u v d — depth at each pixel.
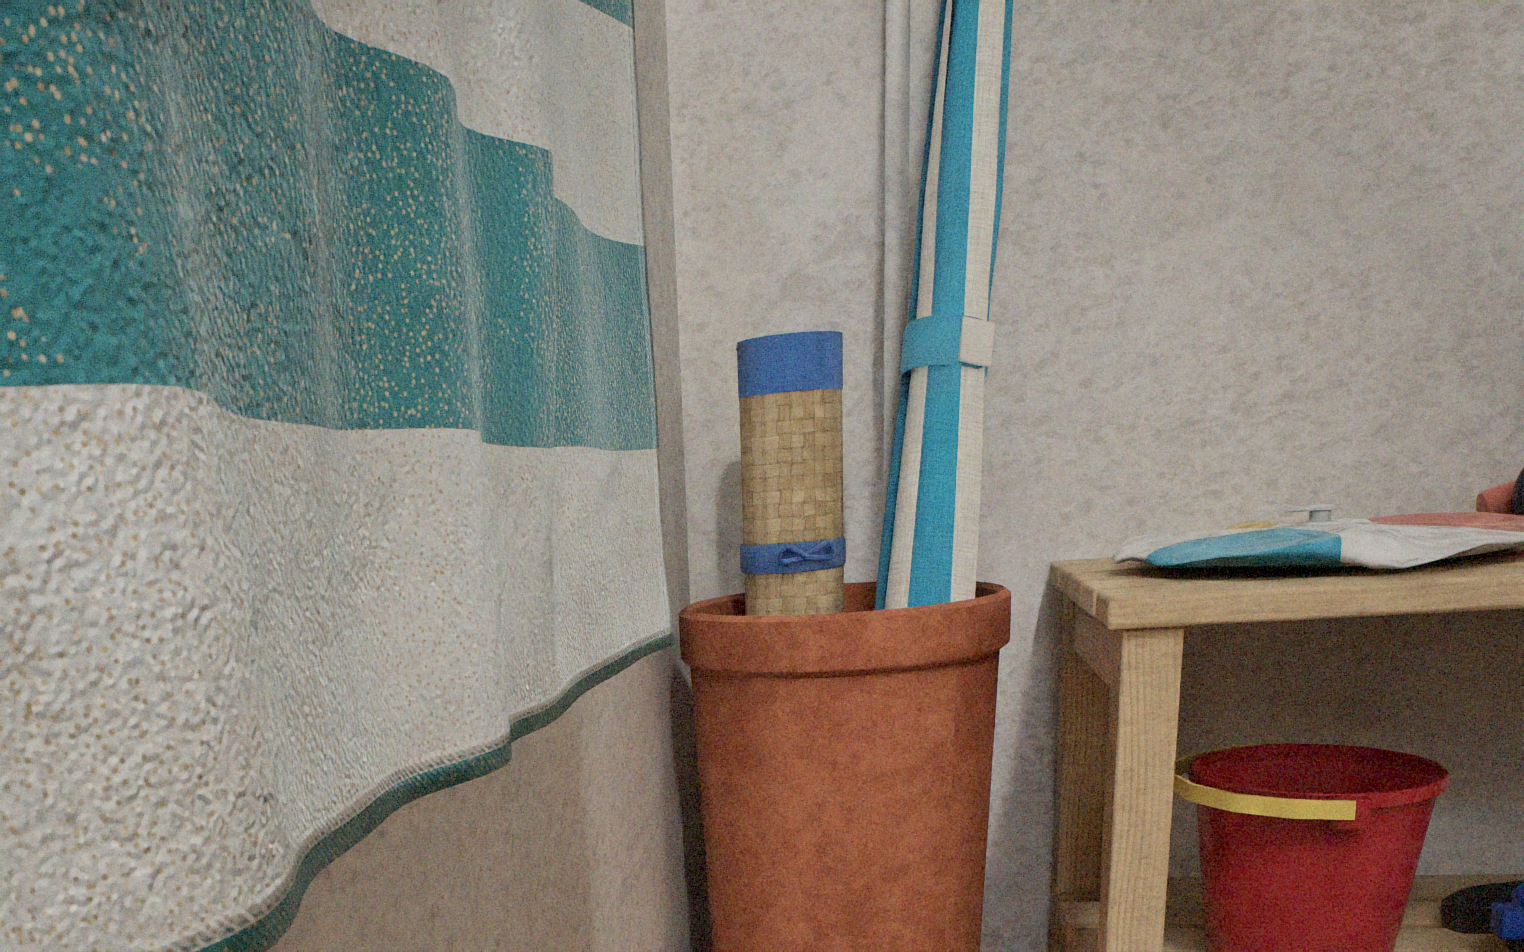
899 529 1.081
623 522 0.500
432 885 0.577
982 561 1.215
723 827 1.083
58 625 0.164
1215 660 1.195
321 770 0.246
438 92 0.287
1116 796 0.902
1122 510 1.175
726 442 1.235
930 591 1.071
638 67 1.023
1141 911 0.921
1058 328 1.143
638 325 0.510
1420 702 1.167
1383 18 1.028
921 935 1.051
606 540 0.469
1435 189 1.053
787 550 1.073
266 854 0.197
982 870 1.094
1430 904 1.116
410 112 0.281
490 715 0.320
